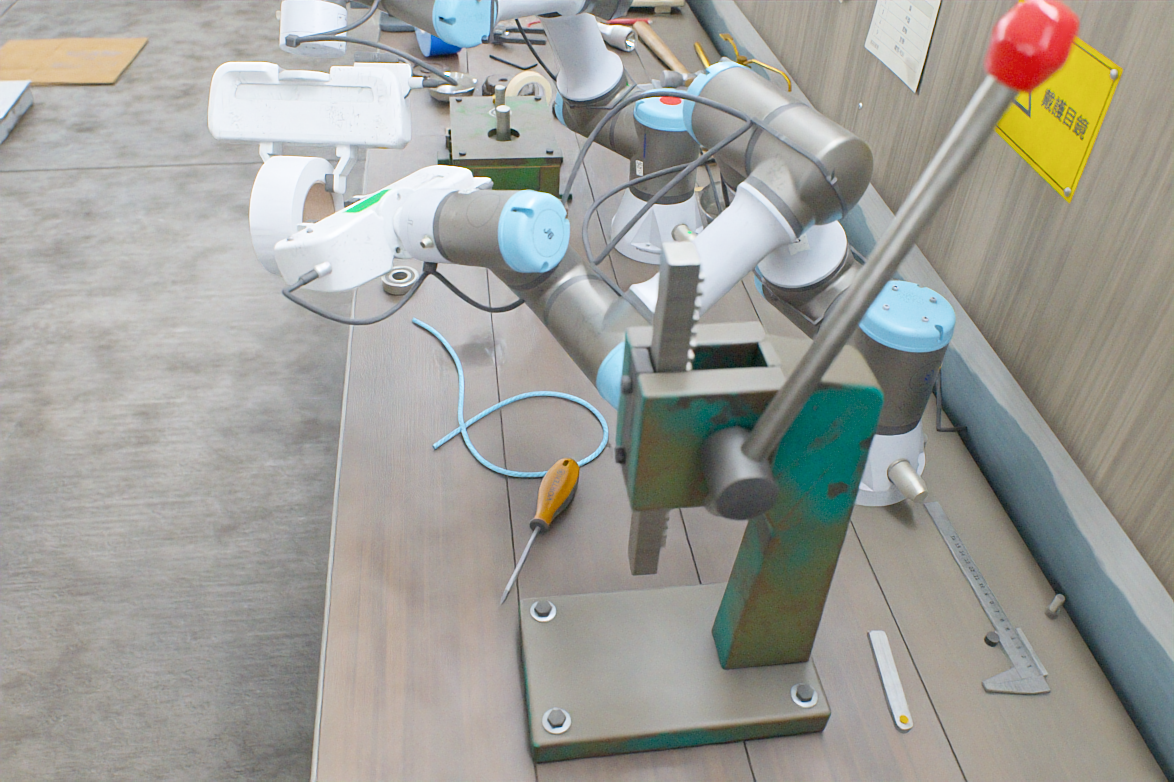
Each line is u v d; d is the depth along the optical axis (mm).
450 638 817
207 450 2175
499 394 1065
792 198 715
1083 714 785
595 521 927
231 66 909
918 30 1043
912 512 956
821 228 893
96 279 2674
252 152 3300
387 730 748
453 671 792
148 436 2201
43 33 4088
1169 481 703
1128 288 737
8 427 2200
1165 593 755
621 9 1049
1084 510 855
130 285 2659
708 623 805
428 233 773
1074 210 798
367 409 1035
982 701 791
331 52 929
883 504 959
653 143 1196
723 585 837
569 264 786
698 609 816
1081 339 799
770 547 672
